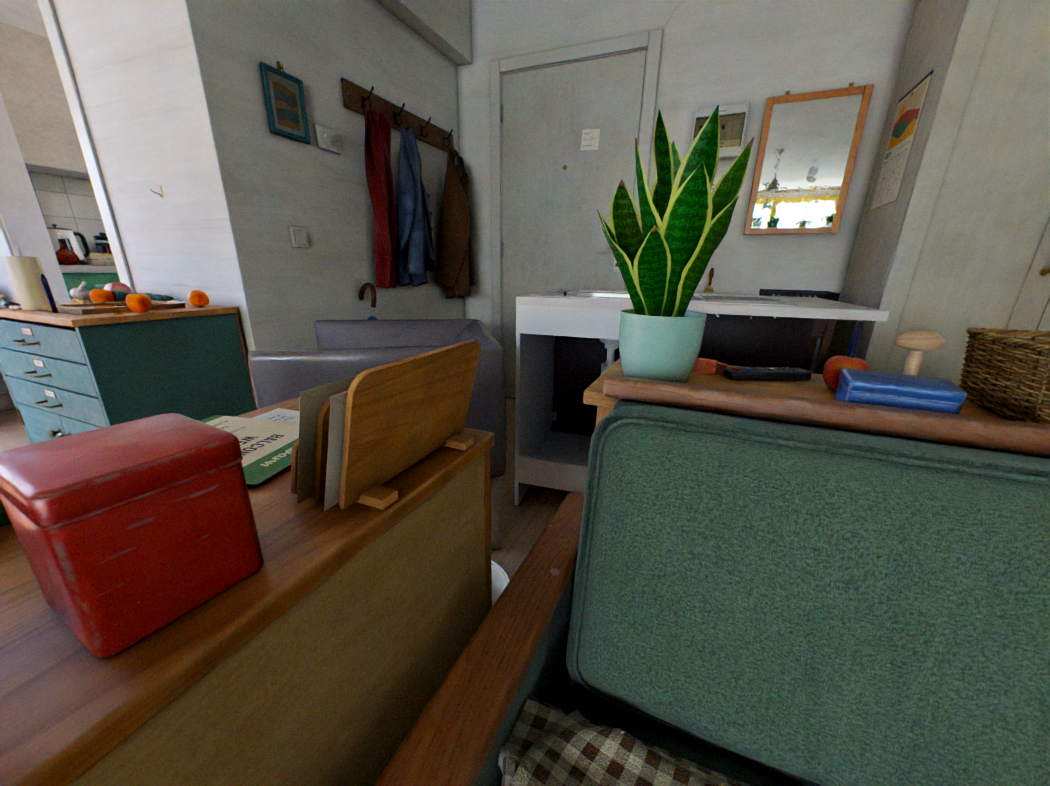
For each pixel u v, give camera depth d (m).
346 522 0.355
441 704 0.365
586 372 2.036
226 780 0.267
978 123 1.405
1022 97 1.352
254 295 1.628
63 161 2.559
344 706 0.360
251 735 0.279
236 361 1.639
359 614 0.361
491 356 1.218
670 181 0.720
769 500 0.409
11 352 1.448
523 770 0.413
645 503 0.457
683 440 0.447
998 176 1.421
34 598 0.271
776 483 0.406
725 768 0.459
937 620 0.365
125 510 0.224
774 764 0.433
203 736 0.249
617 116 2.312
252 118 1.533
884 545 0.375
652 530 0.455
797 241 2.151
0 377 2.659
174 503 0.243
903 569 0.372
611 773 0.431
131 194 1.688
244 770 0.278
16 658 0.231
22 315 1.306
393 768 0.319
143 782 0.223
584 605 0.519
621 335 0.773
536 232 2.676
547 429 2.090
